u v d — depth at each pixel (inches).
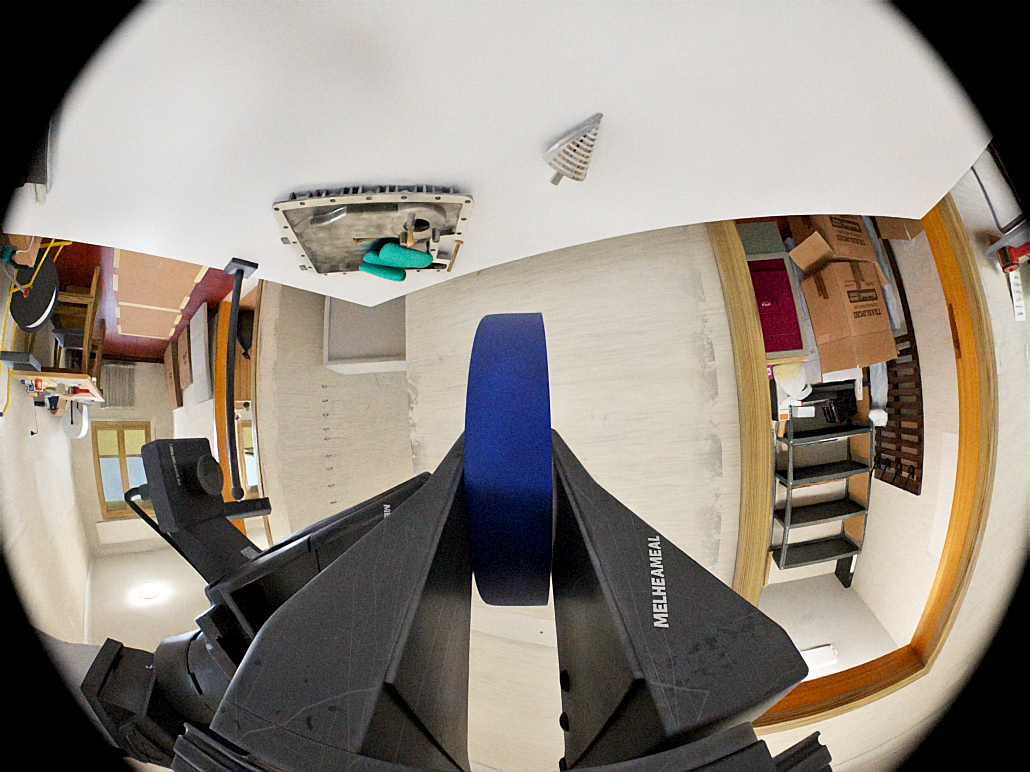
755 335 23.25
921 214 9.46
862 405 64.70
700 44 6.20
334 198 13.77
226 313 81.00
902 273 38.82
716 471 26.02
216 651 2.17
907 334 39.91
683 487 27.22
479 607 35.57
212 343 81.81
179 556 100.42
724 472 25.70
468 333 37.08
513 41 7.16
